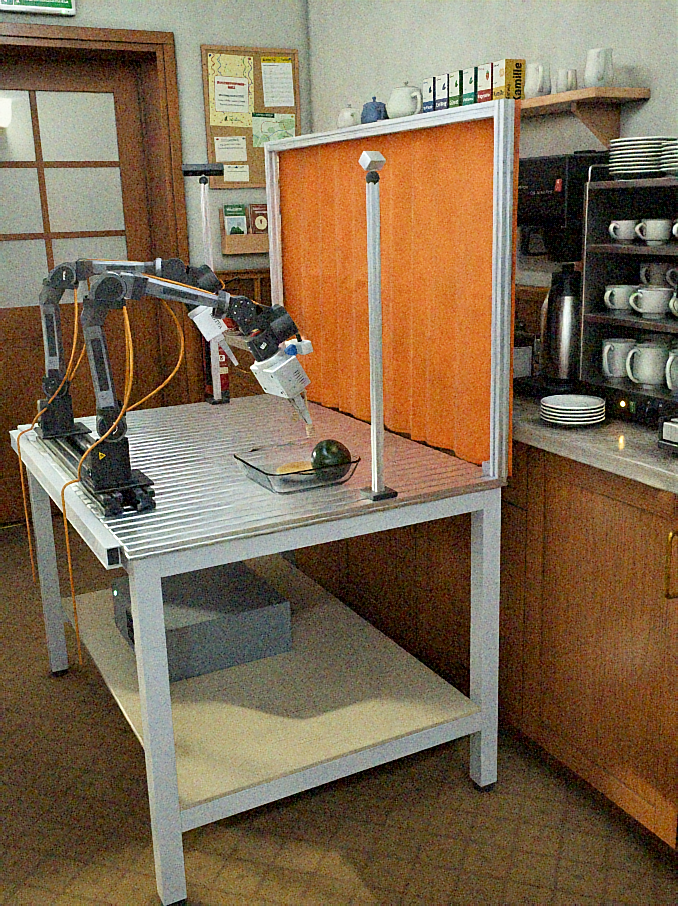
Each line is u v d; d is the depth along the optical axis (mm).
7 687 2844
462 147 2088
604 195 2151
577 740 2147
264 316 1954
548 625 2184
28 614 3357
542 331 2387
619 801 2035
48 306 2354
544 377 2401
